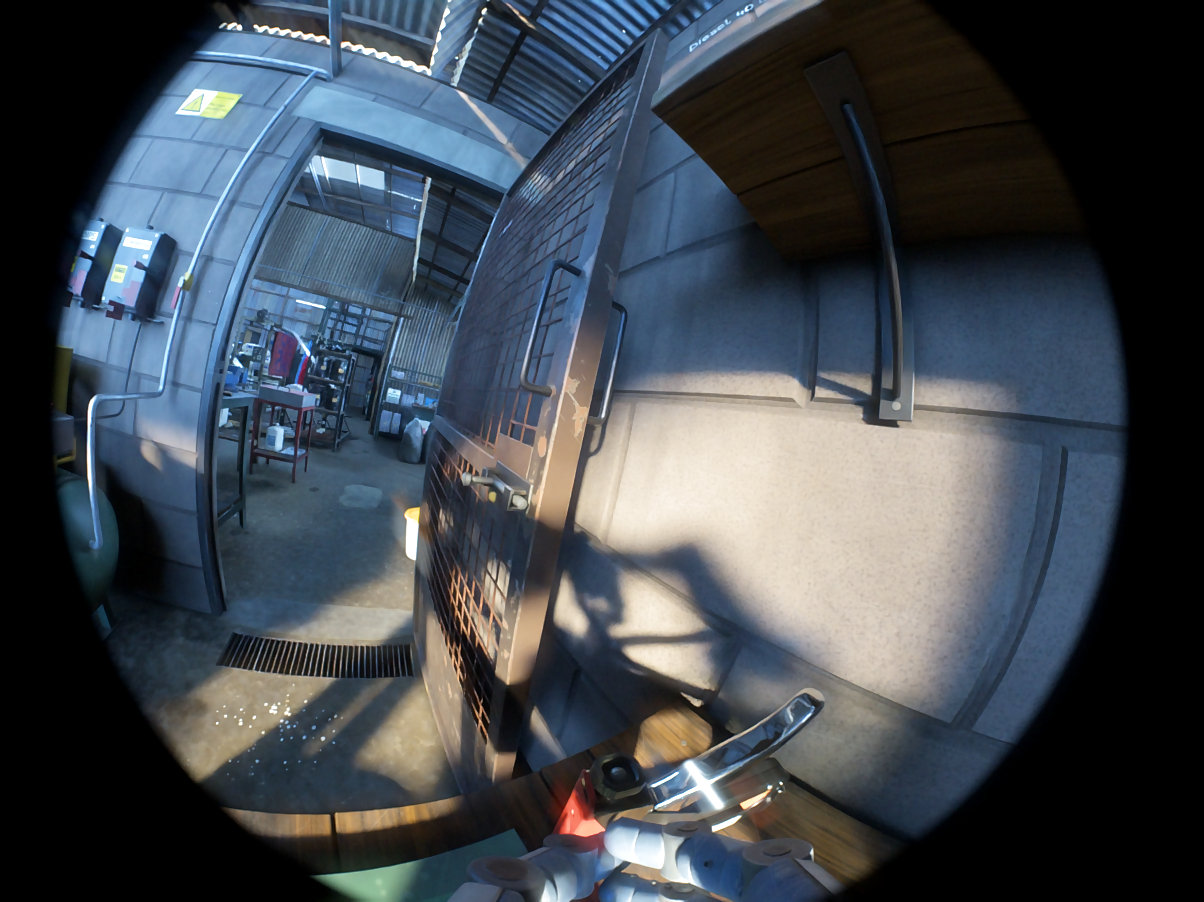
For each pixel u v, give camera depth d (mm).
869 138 92
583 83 1233
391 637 943
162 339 404
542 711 450
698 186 391
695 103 123
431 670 750
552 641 474
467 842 66
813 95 88
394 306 5229
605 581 402
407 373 5570
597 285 318
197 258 425
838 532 189
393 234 4891
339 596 1035
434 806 84
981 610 79
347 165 4086
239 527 1058
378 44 568
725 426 306
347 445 3815
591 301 316
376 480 2835
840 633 160
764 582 230
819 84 78
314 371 3068
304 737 354
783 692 175
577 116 632
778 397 260
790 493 233
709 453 316
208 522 555
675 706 223
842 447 202
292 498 1699
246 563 863
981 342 110
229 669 378
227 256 520
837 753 111
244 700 328
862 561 166
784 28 57
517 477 346
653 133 535
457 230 3286
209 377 546
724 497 289
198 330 498
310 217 3760
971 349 117
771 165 152
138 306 288
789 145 129
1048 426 65
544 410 329
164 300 385
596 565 426
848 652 148
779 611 209
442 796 379
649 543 357
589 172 800
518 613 298
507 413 874
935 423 142
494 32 880
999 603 69
